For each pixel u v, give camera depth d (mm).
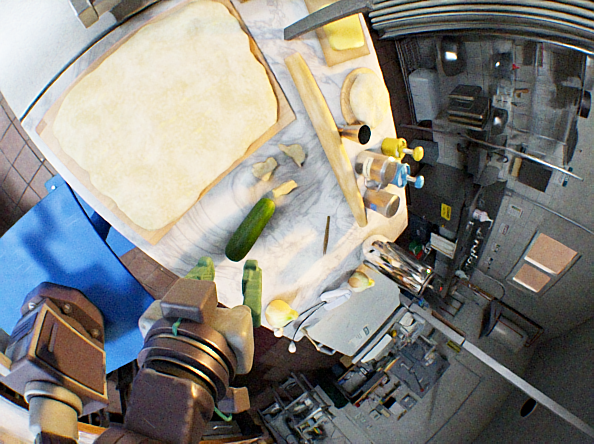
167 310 117
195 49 227
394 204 577
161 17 186
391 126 588
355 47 384
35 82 113
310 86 353
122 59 175
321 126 409
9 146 385
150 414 65
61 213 248
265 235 484
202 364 99
